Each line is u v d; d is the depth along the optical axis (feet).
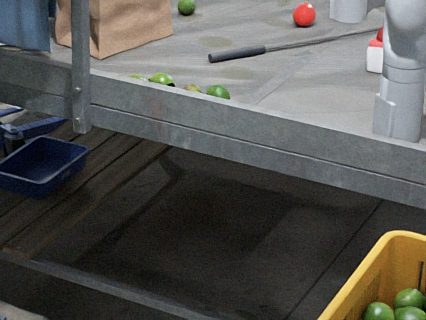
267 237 11.508
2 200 10.618
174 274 10.854
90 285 9.626
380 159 7.617
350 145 7.679
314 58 9.428
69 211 10.480
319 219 11.857
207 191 12.317
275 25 10.086
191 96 8.099
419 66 7.779
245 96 8.703
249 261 11.099
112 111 8.458
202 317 9.210
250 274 10.894
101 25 9.156
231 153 8.130
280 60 9.365
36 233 10.115
